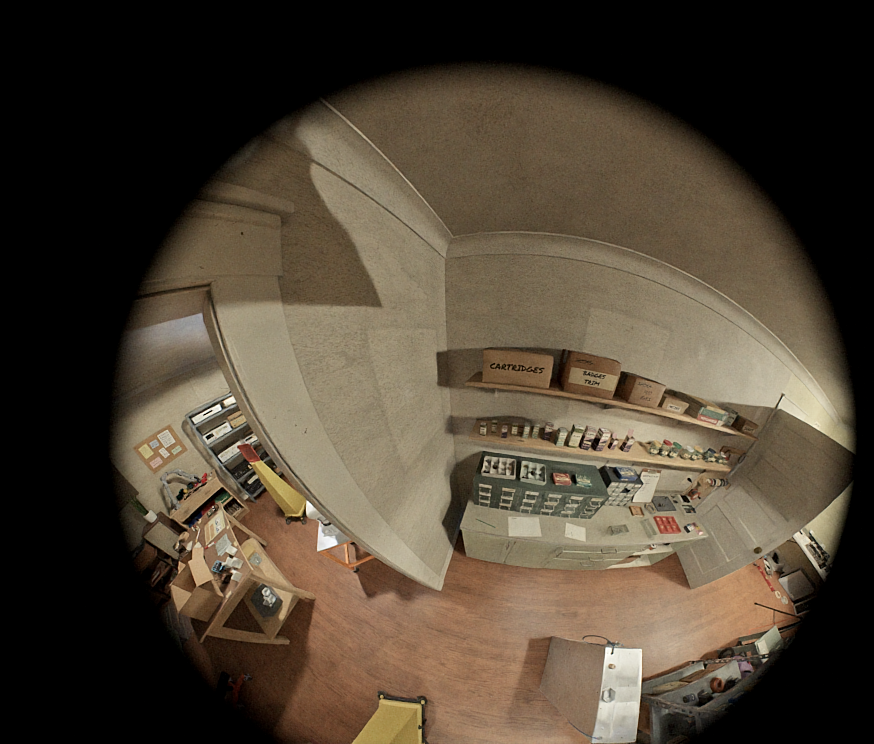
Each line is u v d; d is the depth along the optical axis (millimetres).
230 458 1066
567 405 886
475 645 784
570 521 962
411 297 469
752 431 376
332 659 453
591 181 136
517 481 941
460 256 566
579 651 473
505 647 767
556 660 566
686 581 822
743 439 561
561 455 1084
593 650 403
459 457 1298
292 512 1360
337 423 315
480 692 469
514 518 1005
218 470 976
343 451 339
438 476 1001
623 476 887
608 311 572
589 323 629
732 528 581
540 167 134
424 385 697
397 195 201
